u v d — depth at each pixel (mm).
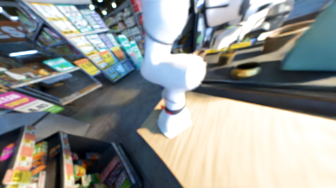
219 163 330
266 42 618
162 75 232
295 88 430
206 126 415
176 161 359
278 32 627
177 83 212
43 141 780
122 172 933
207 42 1012
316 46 420
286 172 305
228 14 434
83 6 2803
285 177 300
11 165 485
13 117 1280
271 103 460
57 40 3589
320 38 406
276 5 862
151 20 188
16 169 473
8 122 1243
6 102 1924
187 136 406
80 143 961
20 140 601
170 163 361
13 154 531
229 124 401
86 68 2785
